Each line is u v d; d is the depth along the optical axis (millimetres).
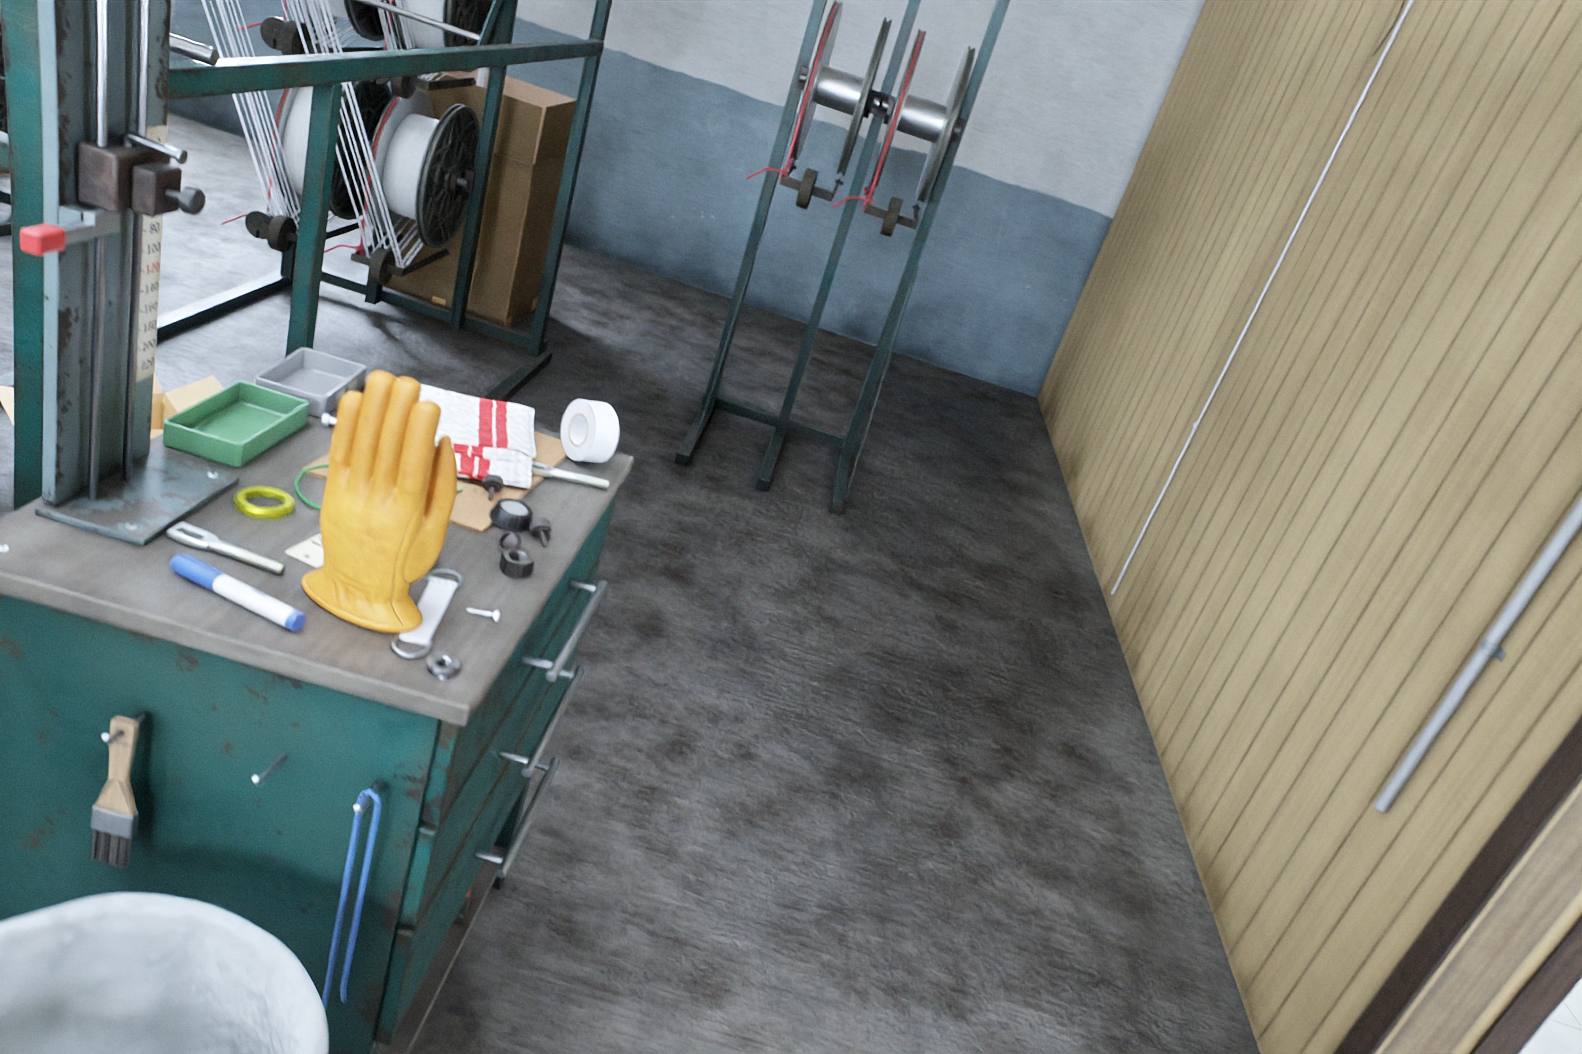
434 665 1005
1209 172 3958
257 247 4108
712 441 3782
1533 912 1602
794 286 5414
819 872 2086
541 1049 1604
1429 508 2033
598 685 2387
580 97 3516
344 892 1061
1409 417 2197
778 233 5318
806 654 2747
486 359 3822
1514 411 1887
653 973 1775
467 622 1091
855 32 4941
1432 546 1988
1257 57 3845
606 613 2644
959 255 5292
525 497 1350
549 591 1204
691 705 2422
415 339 3789
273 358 3331
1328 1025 1862
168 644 992
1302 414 2644
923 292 5376
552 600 1296
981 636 3110
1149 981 2099
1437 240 2304
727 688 2518
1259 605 2550
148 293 1085
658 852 2008
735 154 5188
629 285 5132
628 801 2100
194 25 5160
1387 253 2493
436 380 3543
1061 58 4919
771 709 2497
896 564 3357
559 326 4345
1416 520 2060
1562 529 1660
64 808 1078
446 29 2530
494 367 3781
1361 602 2151
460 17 3280
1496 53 2323
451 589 1128
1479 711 1740
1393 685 1972
